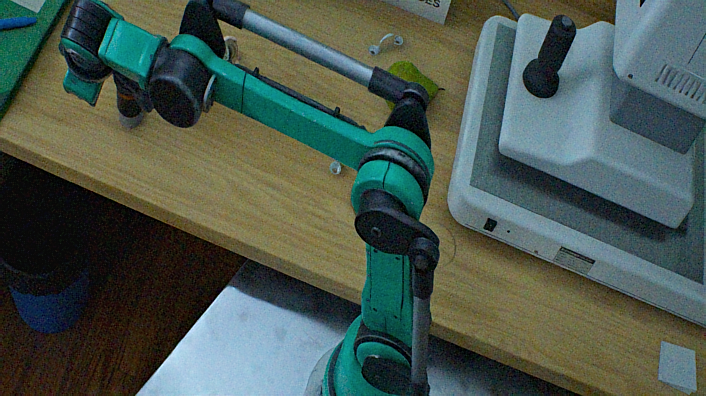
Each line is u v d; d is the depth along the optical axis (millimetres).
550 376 1087
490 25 1238
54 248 1816
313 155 1145
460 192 1096
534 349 1082
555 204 1113
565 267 1125
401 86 727
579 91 1140
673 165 1088
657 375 1102
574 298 1130
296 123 743
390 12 1295
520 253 1144
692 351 1121
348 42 1250
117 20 739
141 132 1105
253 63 1195
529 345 1083
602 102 1111
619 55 977
